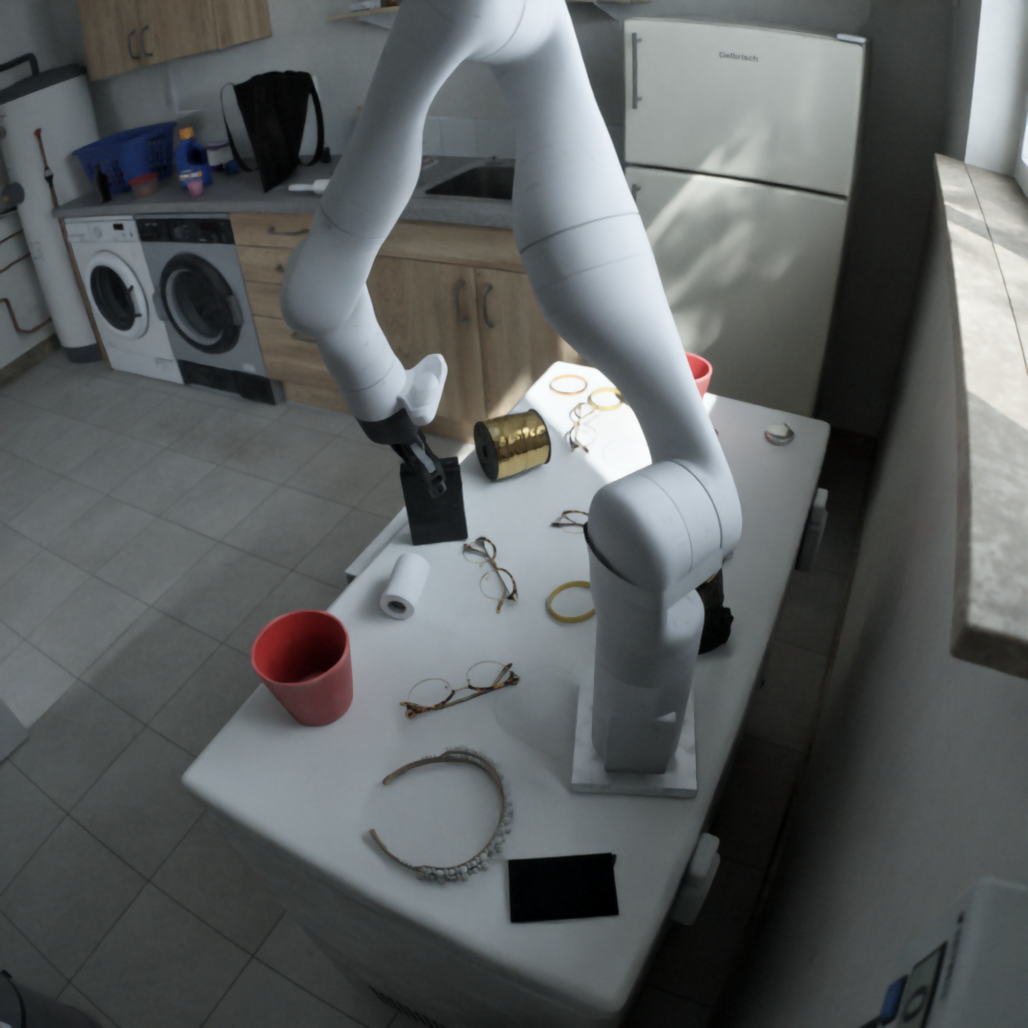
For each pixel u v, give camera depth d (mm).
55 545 2411
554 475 1117
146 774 1706
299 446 2760
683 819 693
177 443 2848
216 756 772
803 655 1887
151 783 1686
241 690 1904
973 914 203
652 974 1310
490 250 2055
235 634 2057
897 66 1652
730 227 1640
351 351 724
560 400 1277
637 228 489
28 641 2061
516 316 2161
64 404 3221
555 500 1072
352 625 911
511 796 725
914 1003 210
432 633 895
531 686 828
